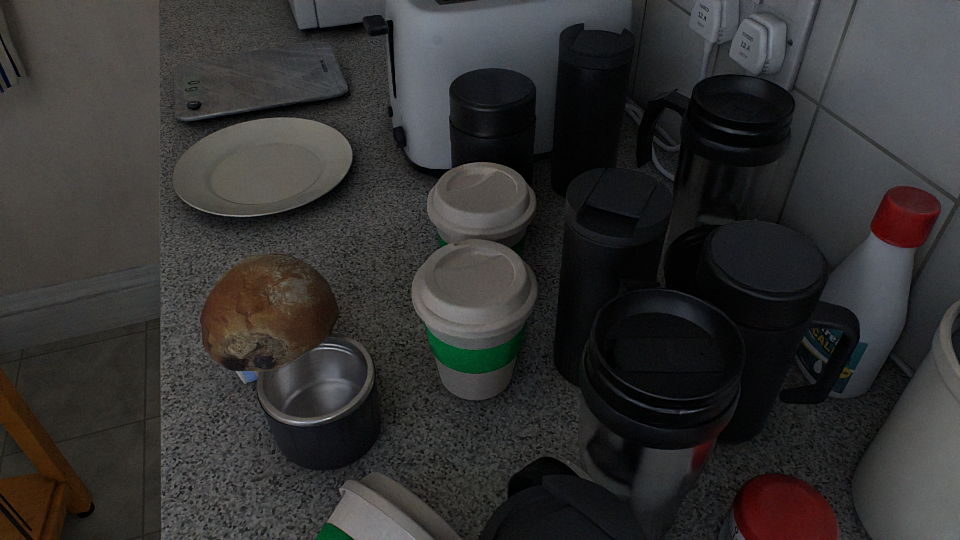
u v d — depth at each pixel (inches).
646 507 16.61
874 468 18.50
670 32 31.95
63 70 57.45
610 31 29.33
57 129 60.26
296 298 19.54
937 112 20.10
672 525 19.22
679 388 14.52
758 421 20.55
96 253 68.95
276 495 19.99
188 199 29.50
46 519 52.30
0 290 68.12
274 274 19.79
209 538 19.05
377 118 35.67
